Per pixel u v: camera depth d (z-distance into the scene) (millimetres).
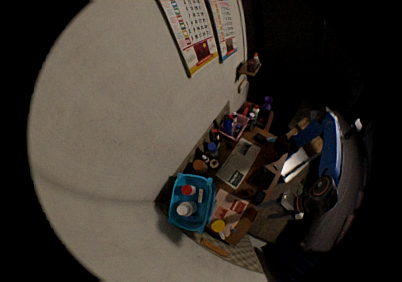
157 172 501
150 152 411
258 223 940
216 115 763
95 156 213
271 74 733
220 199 646
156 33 194
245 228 495
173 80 345
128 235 203
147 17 136
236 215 561
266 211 991
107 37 101
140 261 124
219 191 677
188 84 413
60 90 63
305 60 380
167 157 519
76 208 105
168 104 383
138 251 162
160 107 359
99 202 227
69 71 65
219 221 529
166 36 223
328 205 79
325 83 1560
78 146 155
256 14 493
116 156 282
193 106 509
